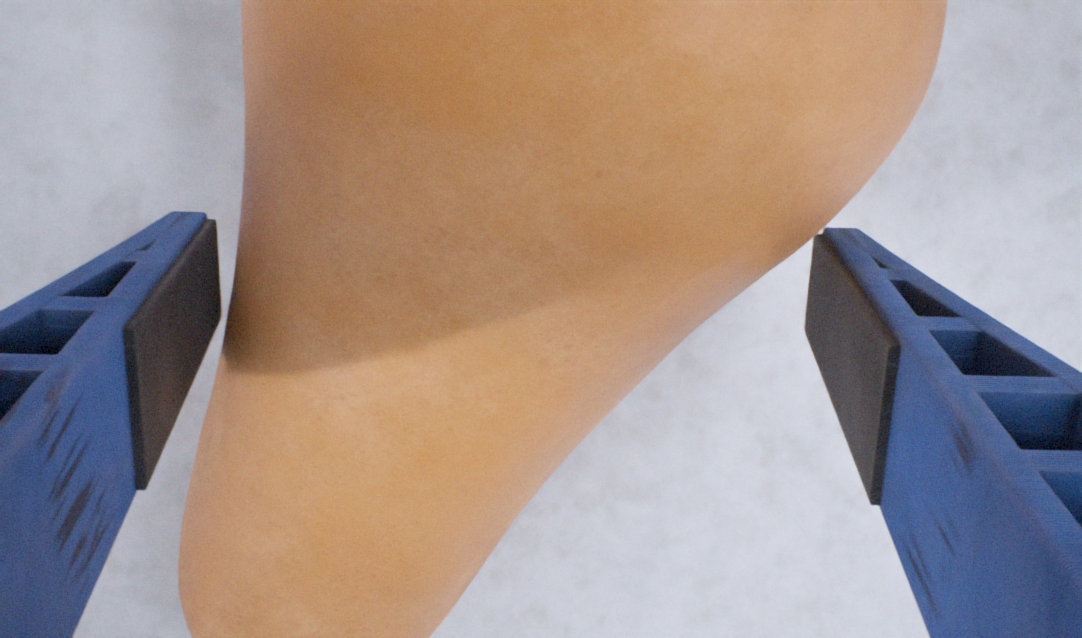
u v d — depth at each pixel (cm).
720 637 19.1
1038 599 9.3
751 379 18.7
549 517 18.8
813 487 18.9
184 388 14.6
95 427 11.9
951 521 11.2
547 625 18.9
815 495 18.9
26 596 10.3
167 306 13.8
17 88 17.9
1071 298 18.8
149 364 13.2
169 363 14.0
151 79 18.0
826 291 15.4
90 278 13.7
